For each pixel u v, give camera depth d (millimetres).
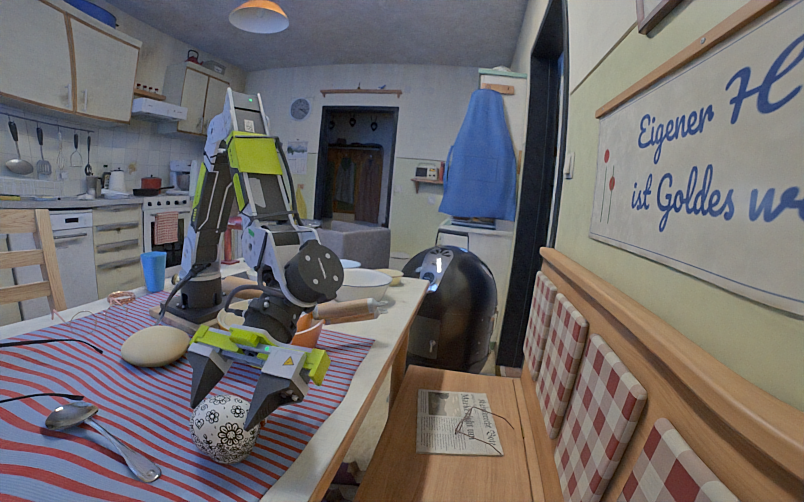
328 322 607
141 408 337
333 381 501
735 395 200
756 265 233
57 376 350
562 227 1043
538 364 909
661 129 438
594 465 405
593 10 720
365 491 627
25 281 1396
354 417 422
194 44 2849
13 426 275
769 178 224
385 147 5560
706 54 303
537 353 913
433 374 1180
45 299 1486
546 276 1026
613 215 637
